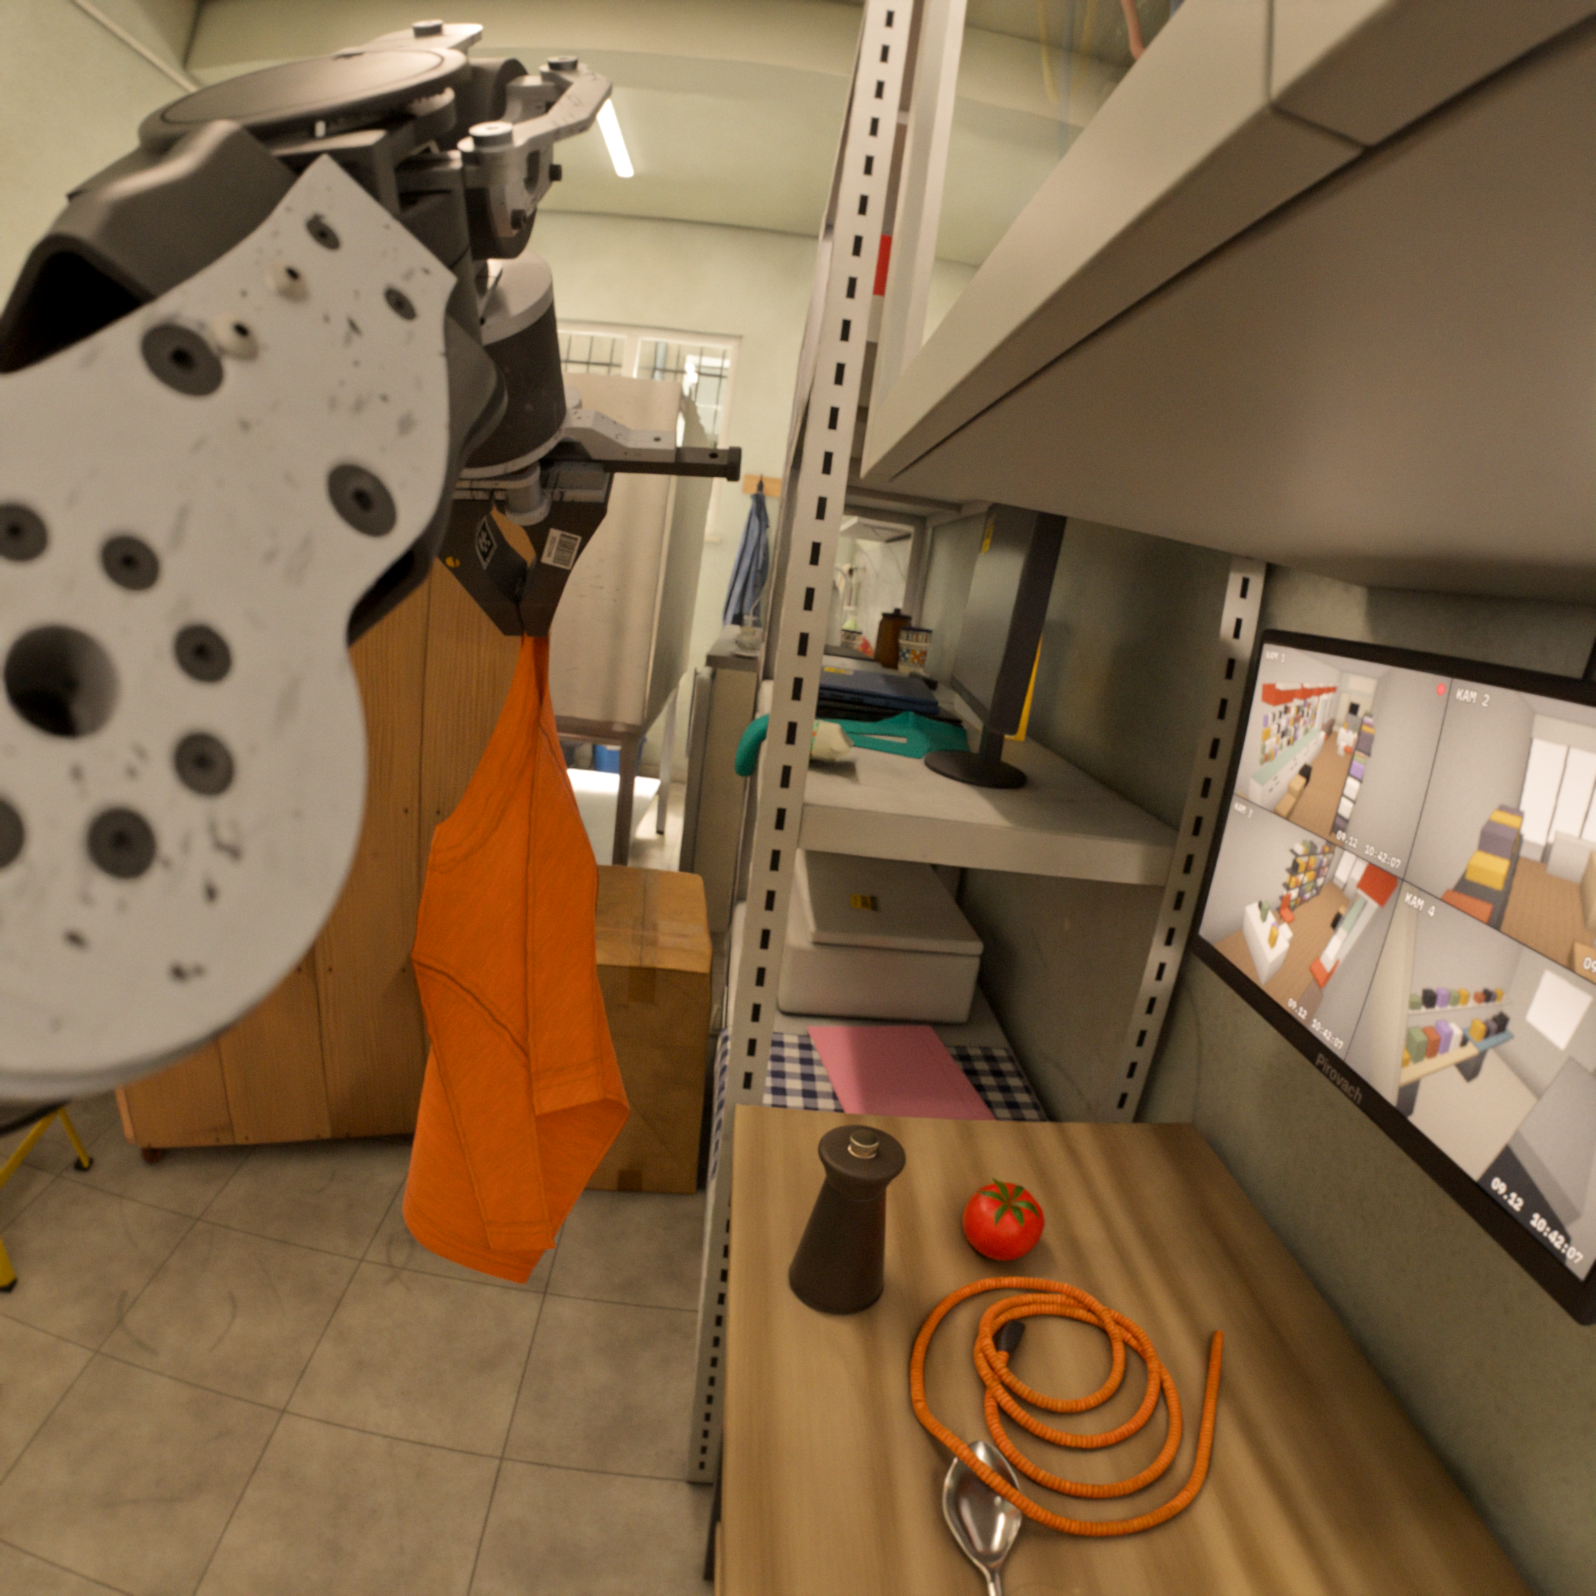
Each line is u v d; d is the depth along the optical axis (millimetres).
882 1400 420
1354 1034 438
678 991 1473
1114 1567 317
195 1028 53
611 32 2089
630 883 1821
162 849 56
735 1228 550
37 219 1627
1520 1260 287
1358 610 612
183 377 69
